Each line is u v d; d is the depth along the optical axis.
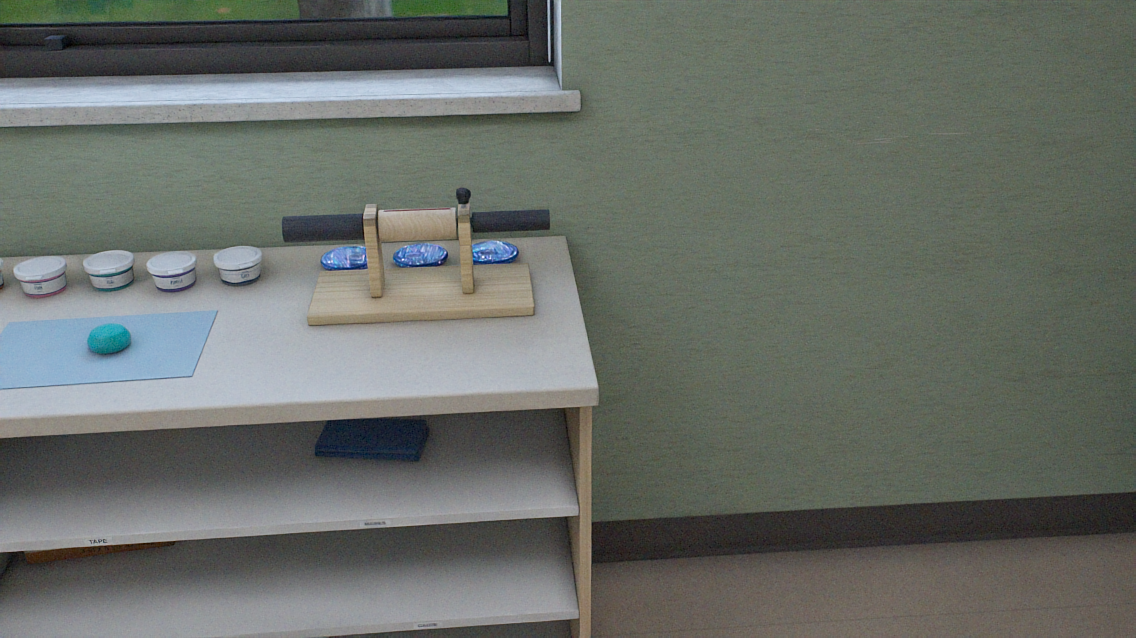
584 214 1.858
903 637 2.024
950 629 2.043
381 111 1.717
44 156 1.730
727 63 1.755
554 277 1.703
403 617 1.629
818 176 1.863
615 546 2.208
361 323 1.563
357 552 1.766
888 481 2.195
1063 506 2.261
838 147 1.841
